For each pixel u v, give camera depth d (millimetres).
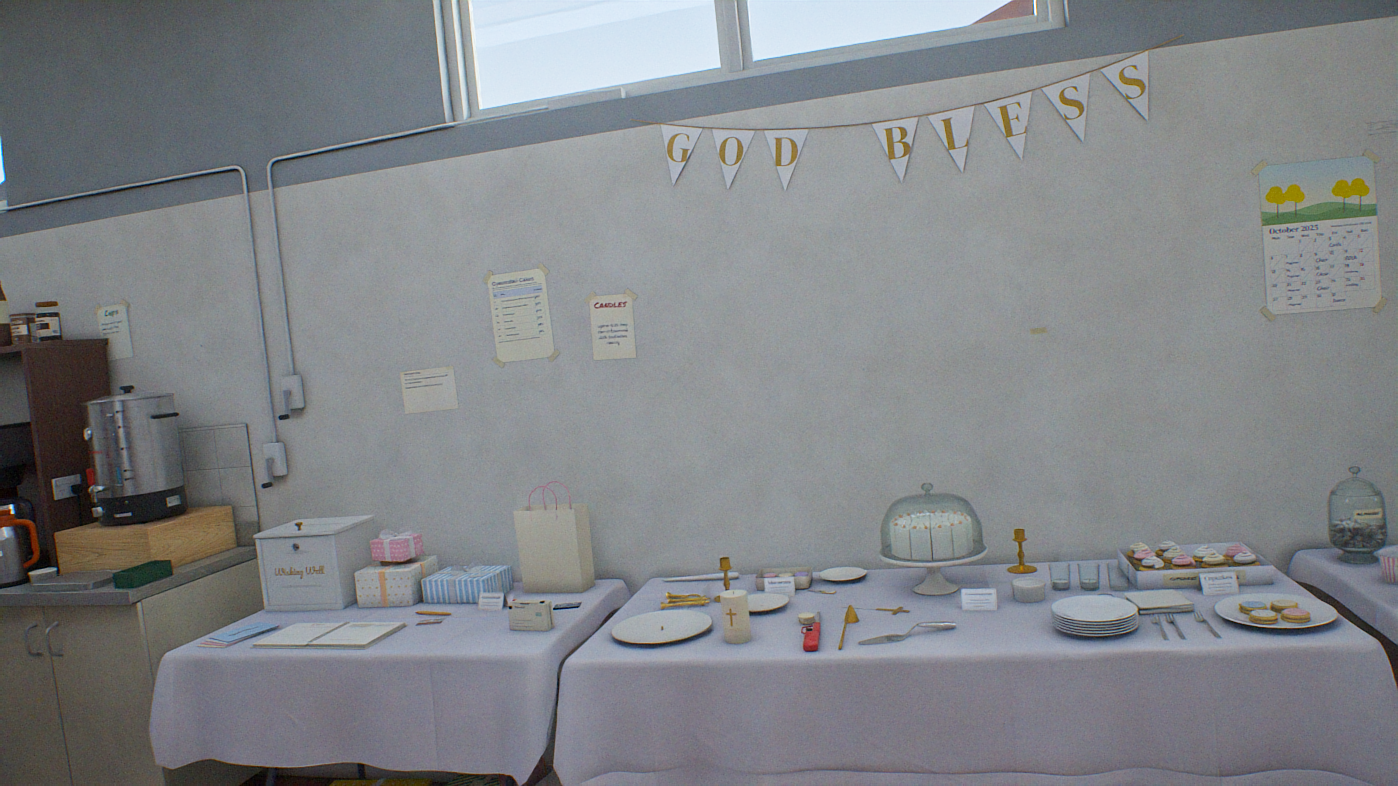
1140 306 2649
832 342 2869
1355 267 2504
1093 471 2714
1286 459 2586
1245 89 2538
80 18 3455
